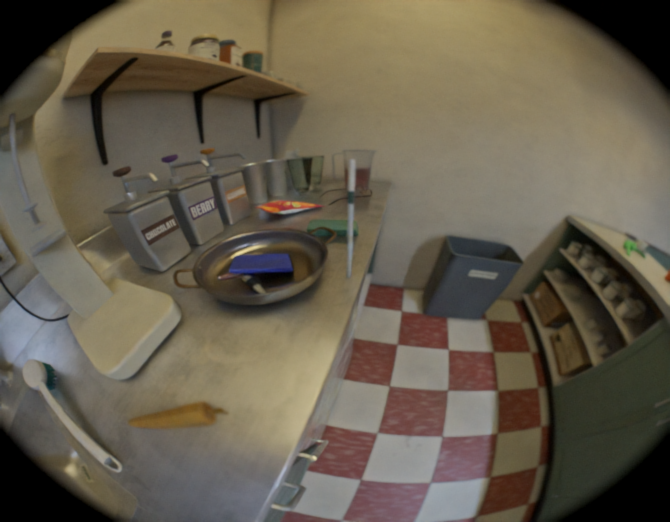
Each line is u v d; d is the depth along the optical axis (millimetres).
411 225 1184
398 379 918
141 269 365
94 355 137
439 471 413
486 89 523
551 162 657
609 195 577
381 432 657
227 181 470
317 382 190
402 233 1237
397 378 924
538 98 437
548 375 719
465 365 944
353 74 638
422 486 348
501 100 538
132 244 312
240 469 89
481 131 701
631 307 340
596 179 572
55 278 134
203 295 304
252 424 140
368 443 608
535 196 823
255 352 221
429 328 1208
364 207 652
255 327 254
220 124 621
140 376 162
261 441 123
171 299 244
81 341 147
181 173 564
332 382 485
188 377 178
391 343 1128
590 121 361
